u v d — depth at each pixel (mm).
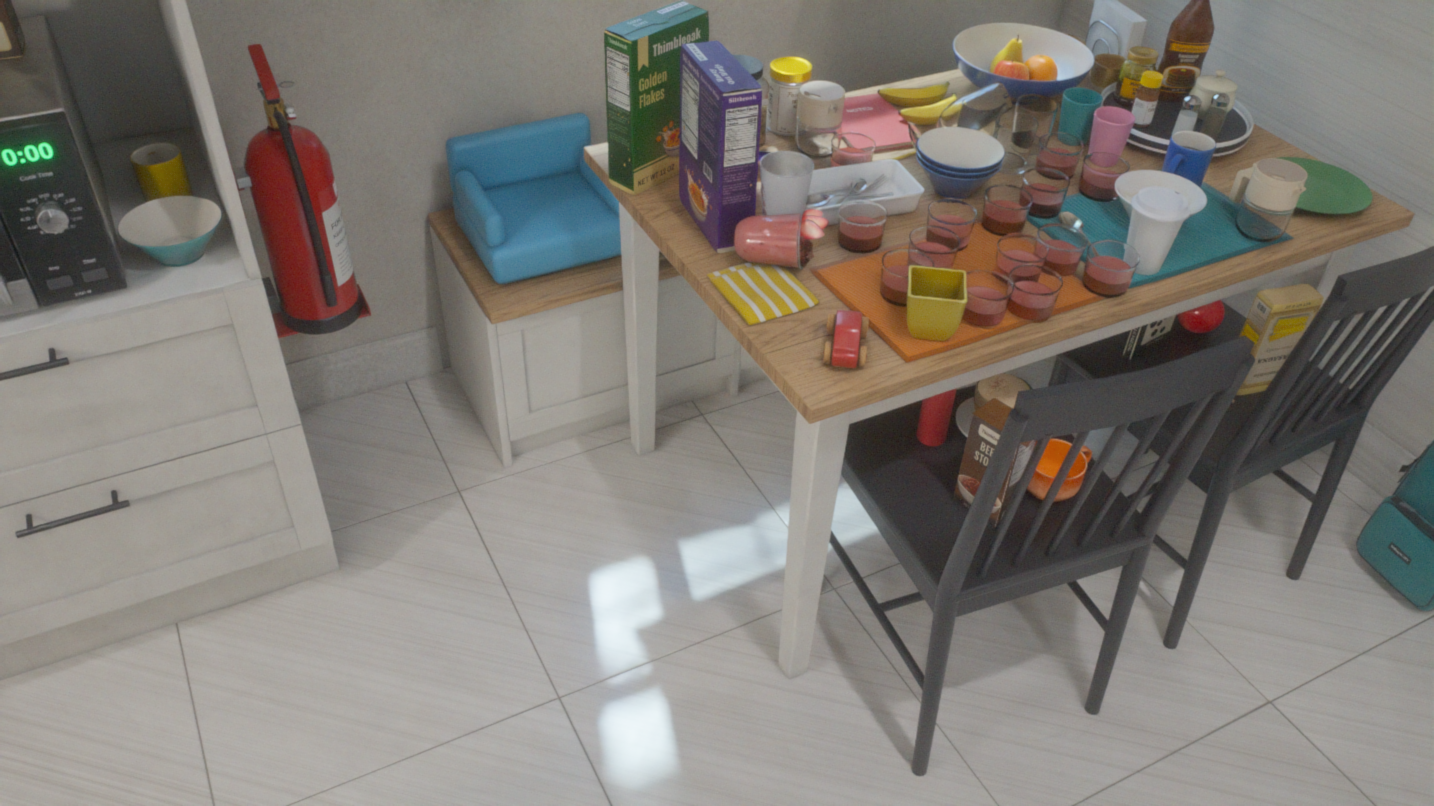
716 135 1807
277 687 2135
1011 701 2168
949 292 1775
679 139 2083
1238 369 1601
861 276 1890
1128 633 2301
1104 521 1900
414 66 2363
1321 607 2371
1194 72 2327
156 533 2021
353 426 2686
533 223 2377
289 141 1941
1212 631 2314
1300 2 2479
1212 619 2337
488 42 2406
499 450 2588
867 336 1771
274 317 2240
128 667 2156
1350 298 1734
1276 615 2351
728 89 1751
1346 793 2045
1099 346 2265
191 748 2033
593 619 2281
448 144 2384
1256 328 2076
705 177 1899
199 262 1859
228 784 1982
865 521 2511
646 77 1942
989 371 1880
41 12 1976
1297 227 2064
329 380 2706
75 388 1789
